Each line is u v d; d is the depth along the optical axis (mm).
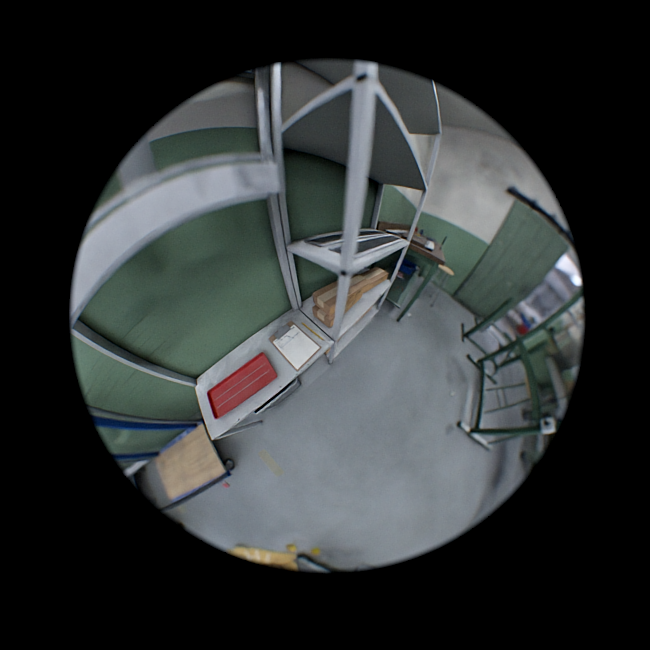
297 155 180
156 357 168
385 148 121
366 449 504
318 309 589
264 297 497
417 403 684
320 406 729
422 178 215
